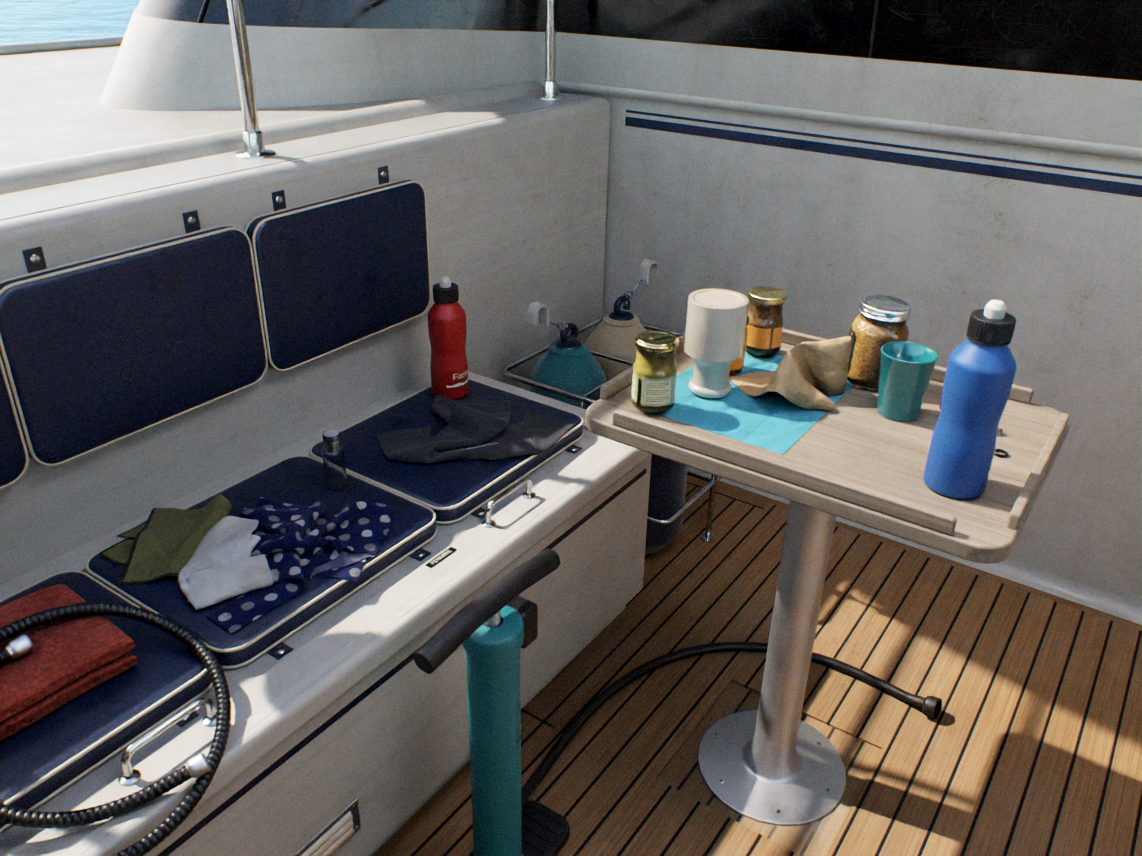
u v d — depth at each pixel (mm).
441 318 1763
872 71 1924
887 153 1992
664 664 1869
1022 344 1980
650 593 2090
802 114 2047
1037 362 1976
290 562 1331
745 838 1518
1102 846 1518
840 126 2028
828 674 1862
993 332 1048
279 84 2055
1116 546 2023
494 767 1288
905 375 1281
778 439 1264
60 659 1109
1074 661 1910
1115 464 1962
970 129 1867
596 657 1900
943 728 1740
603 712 1759
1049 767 1662
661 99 2227
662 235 2384
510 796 1325
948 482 1130
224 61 2012
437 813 1555
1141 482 1946
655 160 2316
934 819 1558
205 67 2006
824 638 1958
